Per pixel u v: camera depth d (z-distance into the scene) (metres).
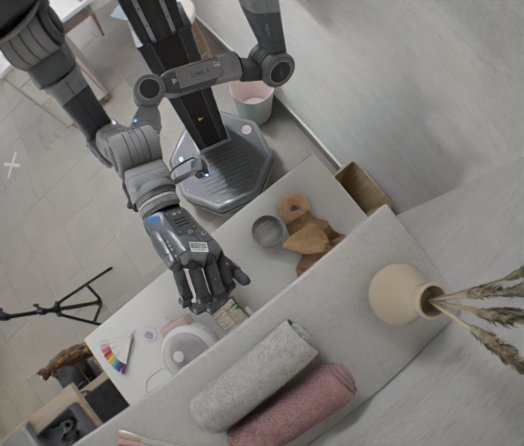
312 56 1.115
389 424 0.250
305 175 0.811
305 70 1.241
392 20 0.667
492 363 0.215
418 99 0.801
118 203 1.683
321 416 0.271
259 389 0.274
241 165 1.452
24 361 1.522
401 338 0.325
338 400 0.269
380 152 1.195
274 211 0.796
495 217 0.471
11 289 1.597
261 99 1.774
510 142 0.601
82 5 1.067
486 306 0.294
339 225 0.790
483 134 0.667
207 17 1.687
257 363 0.282
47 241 1.648
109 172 1.714
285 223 0.791
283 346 0.282
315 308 0.332
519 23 0.394
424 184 1.065
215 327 0.750
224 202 1.426
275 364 0.277
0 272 1.614
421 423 0.220
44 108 1.414
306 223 0.767
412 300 0.236
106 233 1.655
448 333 0.313
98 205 1.682
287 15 1.034
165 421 0.310
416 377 0.288
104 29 1.903
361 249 0.342
